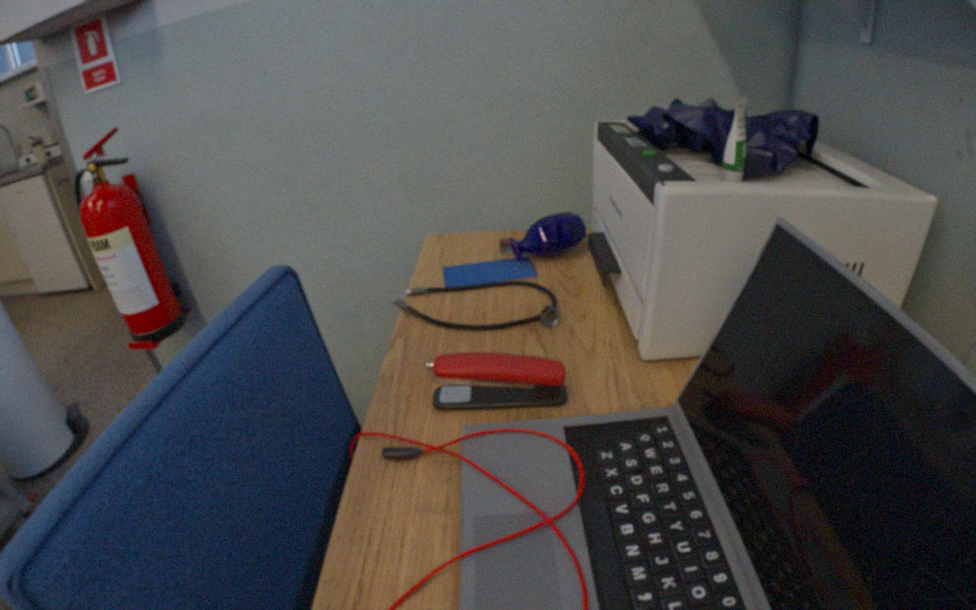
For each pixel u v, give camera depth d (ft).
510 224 3.329
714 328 1.785
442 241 3.004
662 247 1.599
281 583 1.404
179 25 2.477
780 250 1.187
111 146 2.891
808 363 1.018
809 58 2.486
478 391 1.751
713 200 1.501
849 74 2.142
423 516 1.323
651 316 1.757
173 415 1.078
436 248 2.917
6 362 3.698
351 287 3.601
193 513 1.079
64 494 0.759
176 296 3.557
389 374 1.899
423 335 2.124
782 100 2.792
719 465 1.259
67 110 2.697
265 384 1.442
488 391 1.749
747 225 1.547
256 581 1.282
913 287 1.879
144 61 2.580
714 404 1.352
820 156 2.006
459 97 2.848
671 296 1.706
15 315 7.688
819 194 1.477
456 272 2.615
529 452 1.456
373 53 2.680
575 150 3.038
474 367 1.617
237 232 3.328
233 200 3.187
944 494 0.605
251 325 1.424
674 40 2.626
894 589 0.637
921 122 1.686
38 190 6.945
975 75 1.314
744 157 1.684
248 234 3.340
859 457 0.812
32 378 4.075
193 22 2.477
